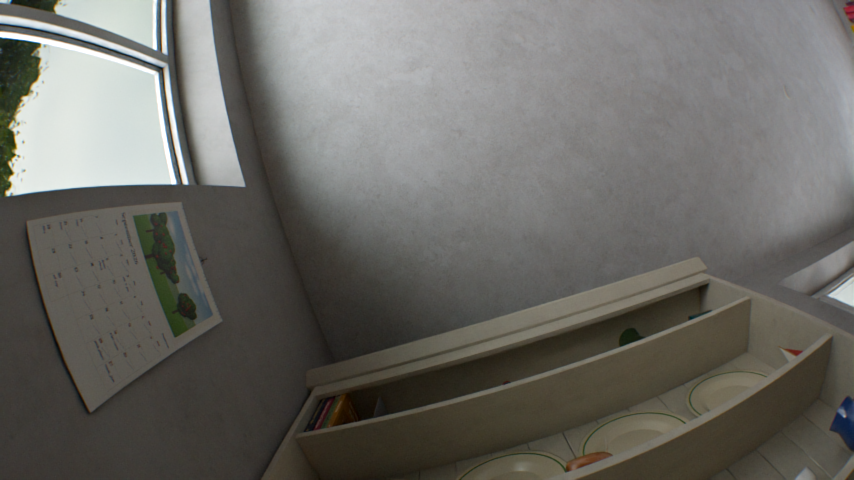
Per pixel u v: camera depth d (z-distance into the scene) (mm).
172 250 566
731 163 1057
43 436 203
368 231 1172
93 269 353
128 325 418
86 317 328
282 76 983
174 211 584
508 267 1213
